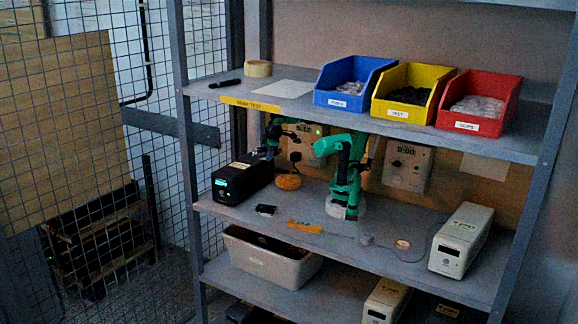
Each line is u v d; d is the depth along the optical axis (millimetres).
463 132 1172
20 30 2681
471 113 1169
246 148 2193
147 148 2601
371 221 1661
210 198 1798
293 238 1551
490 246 1527
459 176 1647
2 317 1370
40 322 2032
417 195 1763
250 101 1414
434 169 1686
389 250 1497
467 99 1285
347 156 1246
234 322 2035
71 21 2517
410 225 1641
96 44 1432
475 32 1490
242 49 1968
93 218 2359
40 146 1369
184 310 2413
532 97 1477
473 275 1384
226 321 2071
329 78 1405
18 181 1338
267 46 1878
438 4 1515
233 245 1875
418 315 1723
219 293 2372
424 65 1389
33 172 1372
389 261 1443
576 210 1538
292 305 1764
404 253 1484
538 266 1686
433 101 1221
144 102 2462
